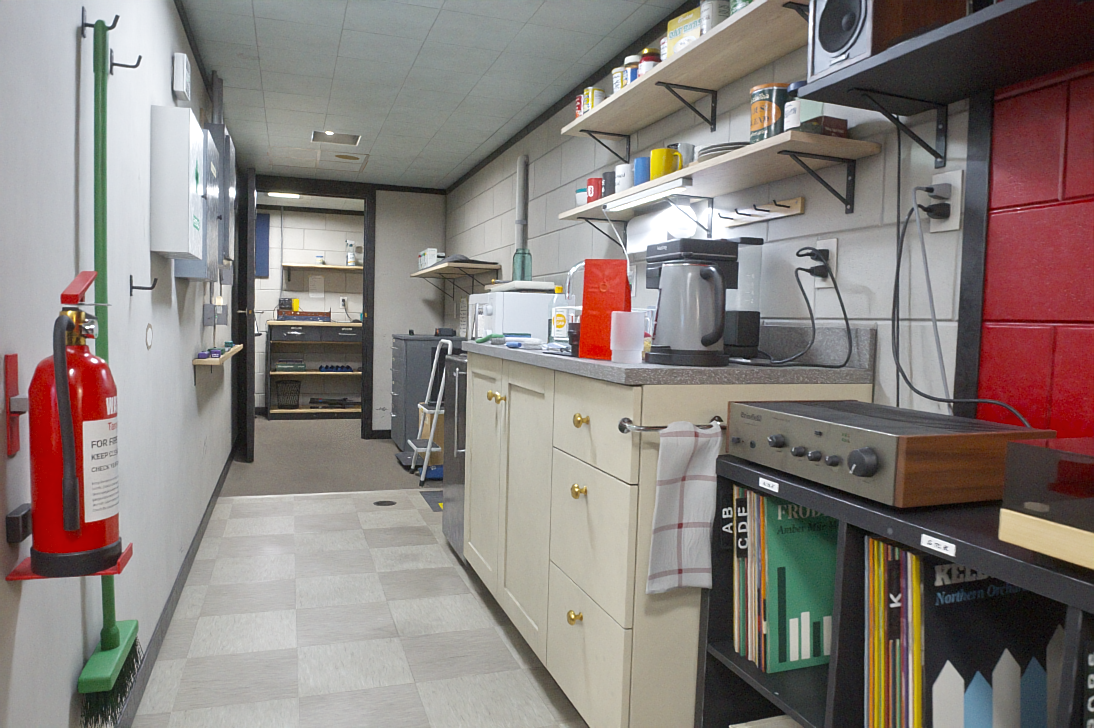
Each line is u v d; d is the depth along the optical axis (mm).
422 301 5996
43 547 987
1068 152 1180
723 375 1469
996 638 1021
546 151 3659
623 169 2326
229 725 1742
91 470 1002
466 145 4434
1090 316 1148
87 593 1386
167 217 2018
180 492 2605
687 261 1531
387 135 4233
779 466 1225
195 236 2171
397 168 5180
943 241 1421
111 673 1302
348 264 7220
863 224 1625
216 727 1730
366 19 2562
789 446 1200
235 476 4431
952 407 1392
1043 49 1106
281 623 2343
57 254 1204
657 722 1478
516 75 3129
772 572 1306
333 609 2472
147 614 1979
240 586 2648
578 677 1667
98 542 1015
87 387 994
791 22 1672
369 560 2986
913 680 983
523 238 3973
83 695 1297
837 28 1341
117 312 1638
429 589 2688
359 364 7446
